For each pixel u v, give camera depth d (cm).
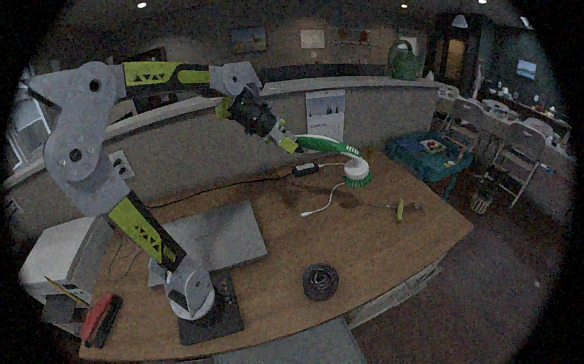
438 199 56.4
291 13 299.5
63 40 106.6
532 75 170.9
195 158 66.4
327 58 375.3
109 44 209.6
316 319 33.1
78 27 126.4
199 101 55.6
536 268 72.9
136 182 62.4
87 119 10.8
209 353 27.6
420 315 81.3
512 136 120.2
